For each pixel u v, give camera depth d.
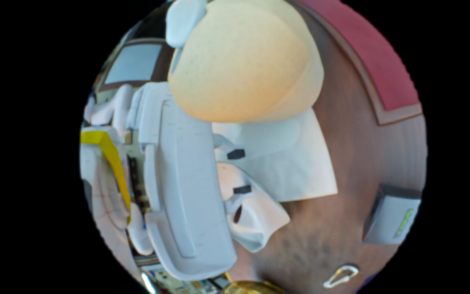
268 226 0.153
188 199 0.092
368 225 0.062
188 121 0.110
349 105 0.088
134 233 0.279
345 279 0.066
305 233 0.124
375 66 0.052
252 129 0.164
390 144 0.064
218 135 0.139
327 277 0.094
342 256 0.089
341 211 0.098
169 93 0.100
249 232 0.169
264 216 0.159
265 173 0.157
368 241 0.053
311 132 0.116
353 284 0.053
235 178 0.167
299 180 0.128
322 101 0.105
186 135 0.106
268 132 0.149
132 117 0.079
